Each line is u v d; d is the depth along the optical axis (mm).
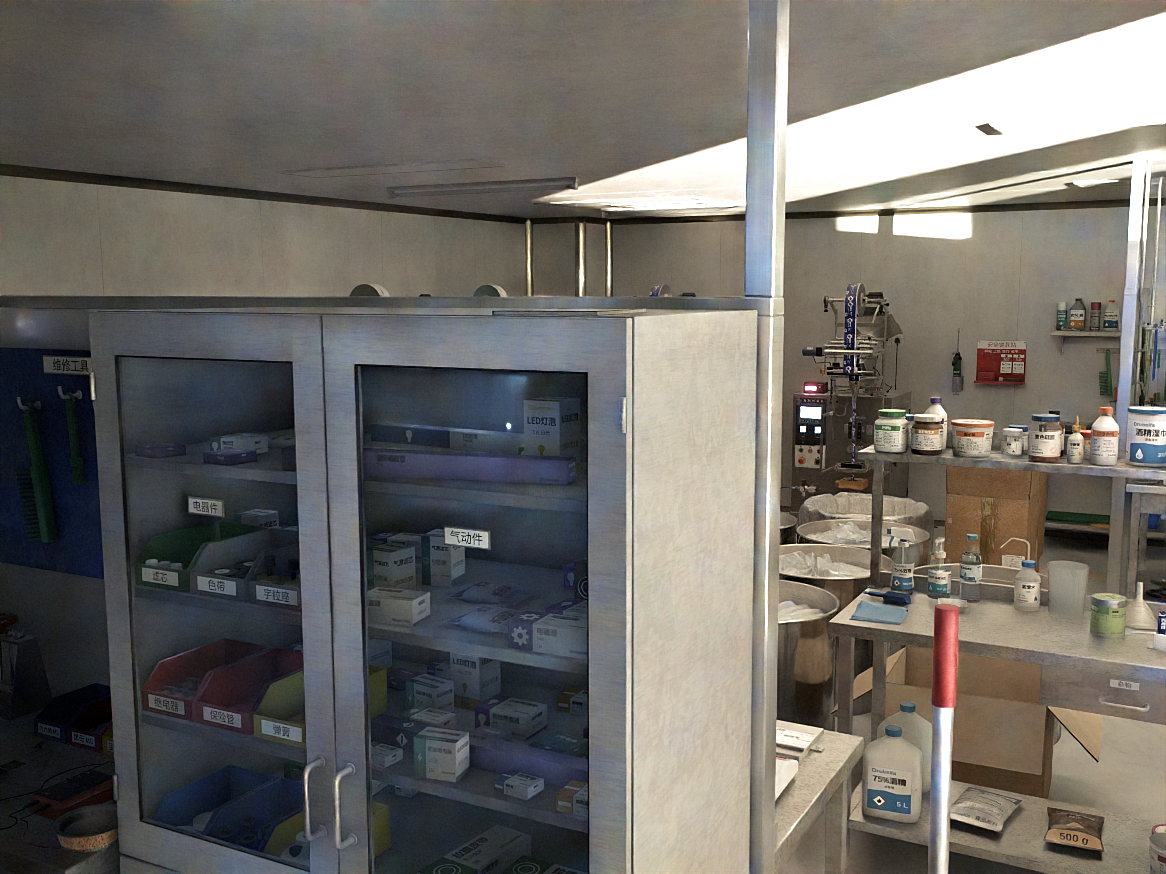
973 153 5143
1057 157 5334
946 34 2717
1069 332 8056
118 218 6123
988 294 8488
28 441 2646
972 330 8571
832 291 9033
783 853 2034
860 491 8319
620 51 2884
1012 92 3537
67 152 5025
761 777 1920
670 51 2887
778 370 1860
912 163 5538
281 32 2669
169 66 3080
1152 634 3331
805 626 4229
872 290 8885
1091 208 8100
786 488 9404
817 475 8457
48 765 2370
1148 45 2870
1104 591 6928
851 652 3468
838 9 2464
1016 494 5642
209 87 3397
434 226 8575
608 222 9868
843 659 3478
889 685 4026
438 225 8618
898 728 3541
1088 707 3168
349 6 2424
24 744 2480
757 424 1850
